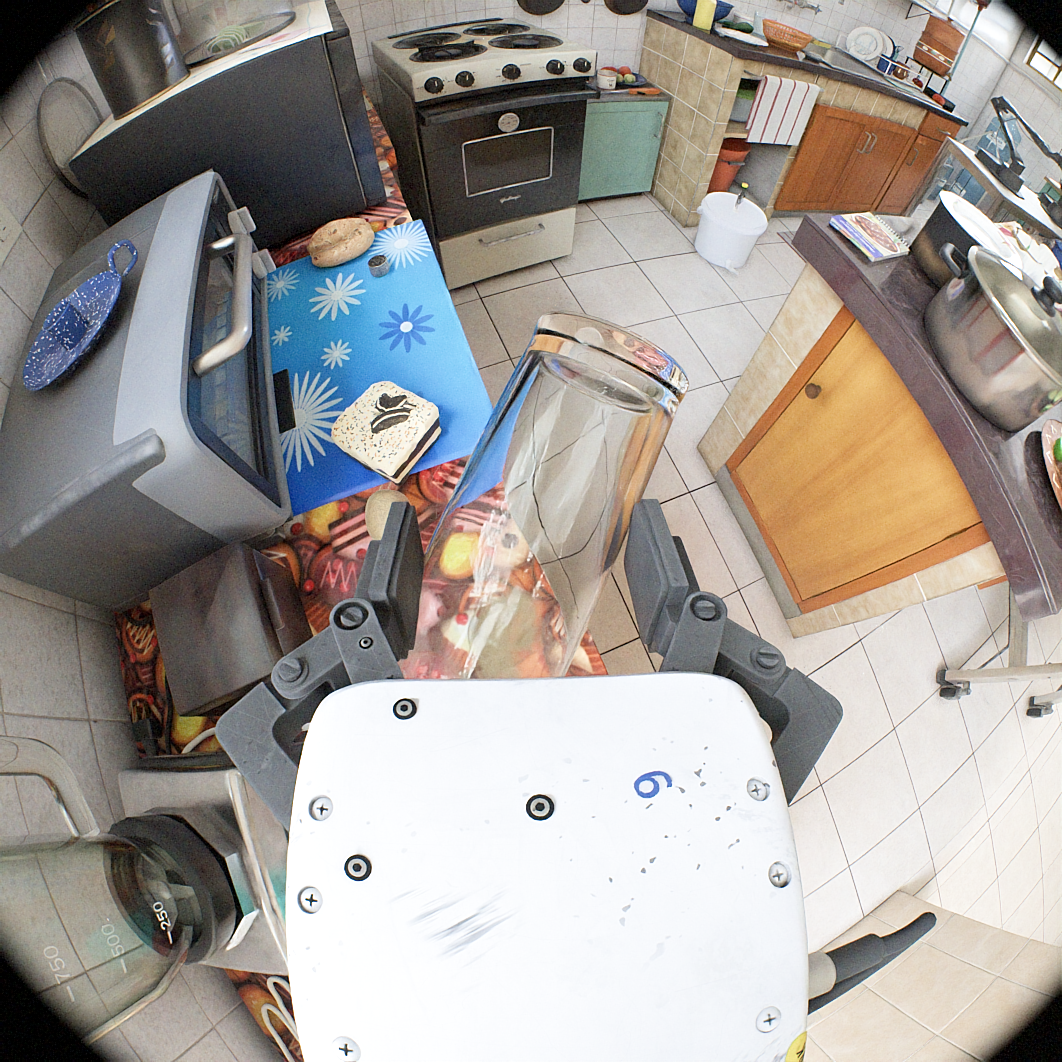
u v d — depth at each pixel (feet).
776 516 3.689
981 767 3.453
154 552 0.983
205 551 1.104
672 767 0.263
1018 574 1.431
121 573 0.977
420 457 1.388
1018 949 1.266
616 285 5.331
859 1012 1.813
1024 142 4.669
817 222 1.881
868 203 5.993
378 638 0.362
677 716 0.294
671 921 0.188
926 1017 1.326
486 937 0.180
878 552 2.642
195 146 1.112
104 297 0.842
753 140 4.285
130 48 0.616
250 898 0.635
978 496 1.581
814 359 2.620
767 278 5.558
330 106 1.259
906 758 3.559
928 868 3.105
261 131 1.216
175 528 0.948
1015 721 3.604
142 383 0.737
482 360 4.877
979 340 1.333
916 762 3.538
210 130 1.089
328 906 0.187
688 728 0.287
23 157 0.683
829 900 3.098
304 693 0.344
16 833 0.473
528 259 5.158
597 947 0.177
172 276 0.850
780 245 5.868
